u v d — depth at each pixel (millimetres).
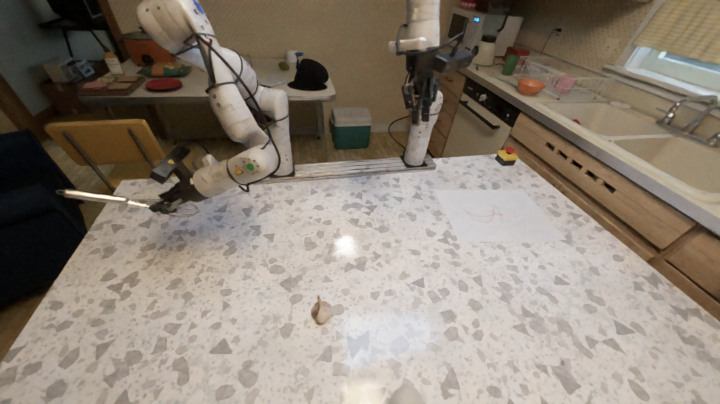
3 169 1434
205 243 875
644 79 1424
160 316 692
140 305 710
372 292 784
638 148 1230
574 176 1257
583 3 1721
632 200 1045
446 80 2232
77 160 1261
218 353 638
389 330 705
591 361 681
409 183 1194
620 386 643
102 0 1928
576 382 643
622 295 833
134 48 1894
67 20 2980
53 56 2946
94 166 1292
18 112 2306
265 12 2174
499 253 927
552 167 1382
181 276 781
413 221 1016
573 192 1280
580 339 721
